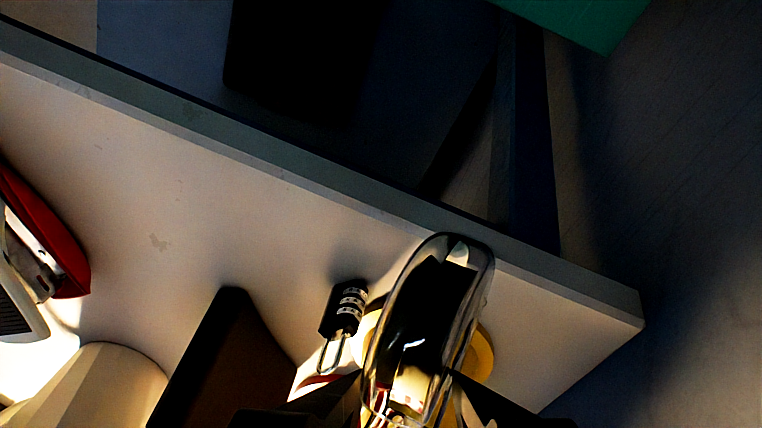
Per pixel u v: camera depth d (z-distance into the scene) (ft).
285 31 2.962
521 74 1.835
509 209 1.310
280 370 1.268
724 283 0.996
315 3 2.833
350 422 0.620
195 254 1.141
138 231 1.129
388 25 2.866
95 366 1.355
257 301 1.201
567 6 1.266
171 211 1.073
